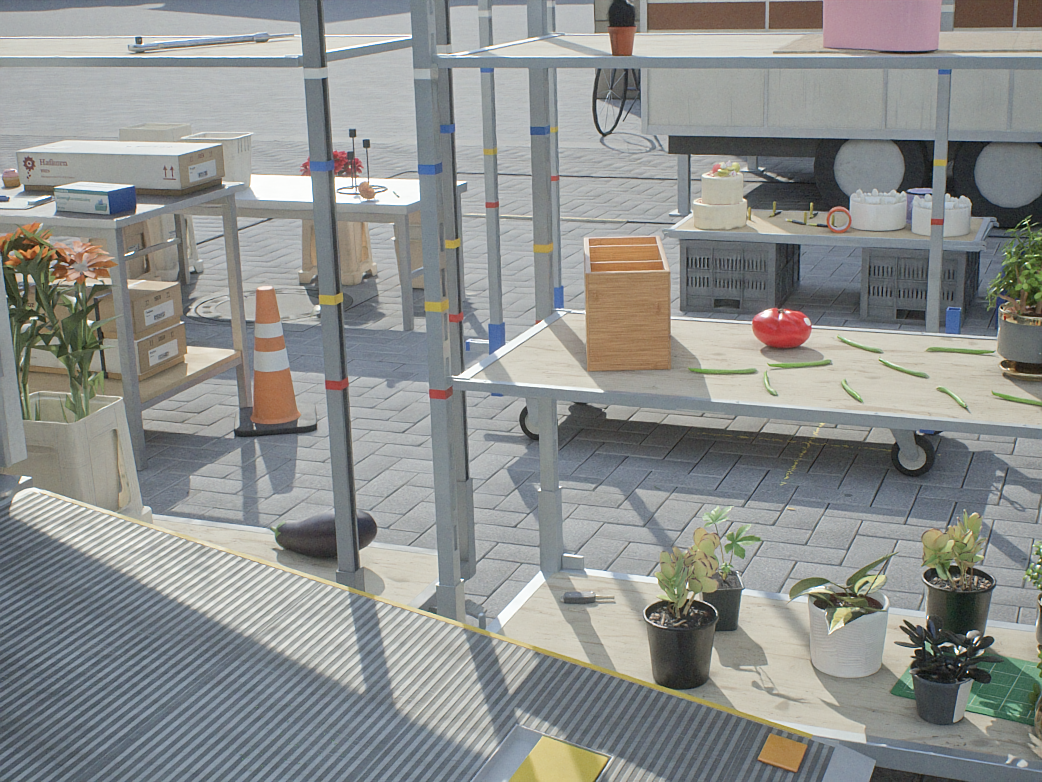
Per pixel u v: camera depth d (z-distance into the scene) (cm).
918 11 233.8
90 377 350.2
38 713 214.7
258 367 504.2
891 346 286.4
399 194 636.9
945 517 415.3
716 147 843.9
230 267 512.5
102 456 353.3
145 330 486.6
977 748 259.4
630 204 902.1
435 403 274.9
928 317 424.6
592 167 1047.1
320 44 266.6
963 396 255.1
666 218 855.5
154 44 291.8
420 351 597.1
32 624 236.4
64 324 341.9
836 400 255.1
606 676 244.6
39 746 207.6
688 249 639.7
